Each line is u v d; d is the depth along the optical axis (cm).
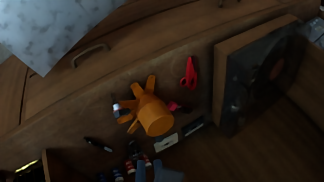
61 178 41.9
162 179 12.2
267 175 57.8
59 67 49.5
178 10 59.6
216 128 77.2
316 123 64.2
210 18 52.4
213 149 71.1
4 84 53.5
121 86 43.2
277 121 72.2
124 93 45.0
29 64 37.6
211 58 52.4
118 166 66.4
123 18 63.0
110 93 42.9
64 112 39.3
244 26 50.4
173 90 53.2
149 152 70.1
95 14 39.5
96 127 47.6
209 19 52.0
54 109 37.5
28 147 39.2
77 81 42.9
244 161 64.5
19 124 37.0
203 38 45.9
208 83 59.6
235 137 72.4
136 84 43.5
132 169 62.7
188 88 56.0
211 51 50.5
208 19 52.1
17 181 38.6
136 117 48.3
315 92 60.1
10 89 49.4
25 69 55.7
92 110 43.3
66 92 40.9
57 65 50.7
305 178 50.9
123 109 42.5
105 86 40.9
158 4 66.6
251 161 63.7
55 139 42.7
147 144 65.4
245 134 72.2
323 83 53.8
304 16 67.7
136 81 44.5
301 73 64.9
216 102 61.4
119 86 42.9
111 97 43.8
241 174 61.2
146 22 56.9
